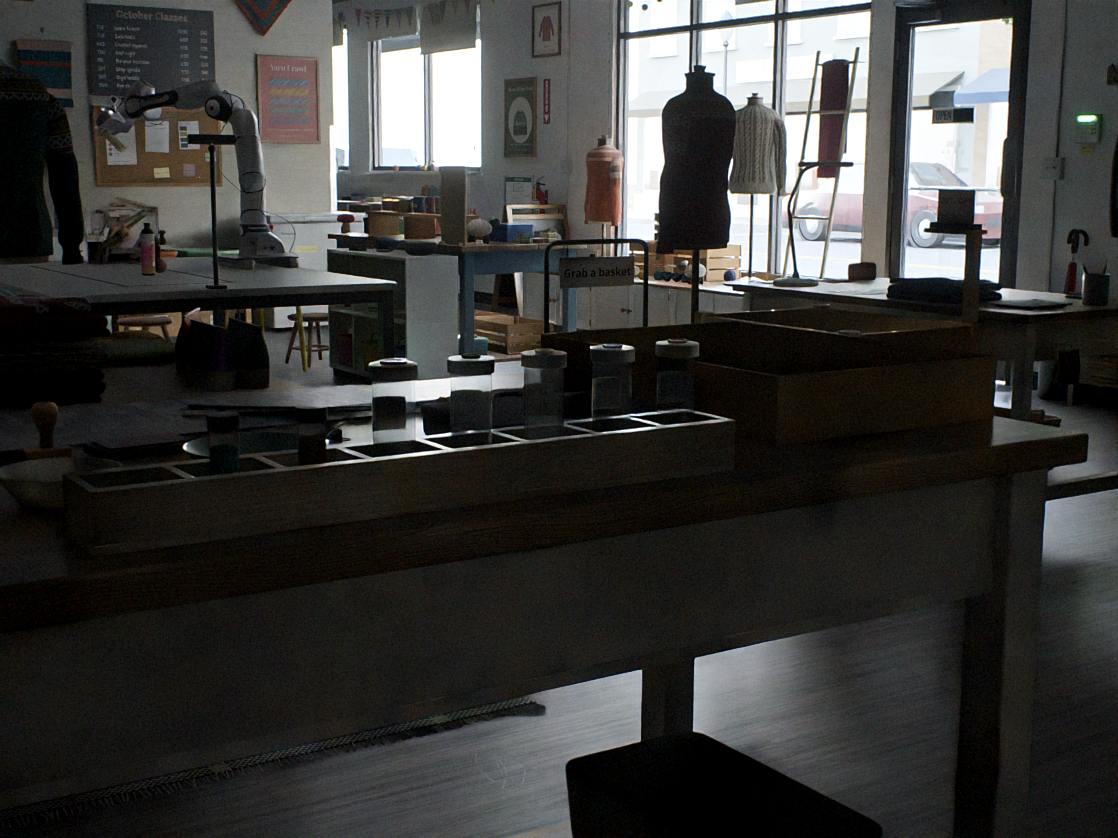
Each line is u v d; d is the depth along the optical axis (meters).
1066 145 7.827
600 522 1.305
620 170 10.561
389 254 7.916
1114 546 4.753
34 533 1.179
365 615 1.247
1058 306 4.667
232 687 1.190
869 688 3.440
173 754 1.172
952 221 4.472
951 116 8.479
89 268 6.333
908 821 2.739
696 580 1.441
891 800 2.830
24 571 1.069
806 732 3.169
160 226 10.689
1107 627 3.910
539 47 11.988
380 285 5.641
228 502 1.160
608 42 11.201
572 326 8.293
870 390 1.631
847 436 1.623
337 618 1.233
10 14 9.931
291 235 10.632
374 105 14.663
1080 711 3.301
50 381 3.004
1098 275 4.743
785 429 1.571
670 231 5.058
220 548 1.136
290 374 8.578
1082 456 1.659
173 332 10.449
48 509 1.262
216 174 10.849
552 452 1.321
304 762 2.994
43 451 1.430
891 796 2.848
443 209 7.970
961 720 1.742
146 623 1.143
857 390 1.621
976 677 1.716
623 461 1.366
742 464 1.470
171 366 3.623
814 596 1.532
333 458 1.279
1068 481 4.778
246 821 2.723
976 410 1.731
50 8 10.065
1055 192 7.911
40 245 4.180
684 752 2.154
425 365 7.774
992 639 1.691
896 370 1.649
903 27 8.714
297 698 1.223
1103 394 7.717
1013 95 8.090
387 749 3.064
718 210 5.189
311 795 2.837
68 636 1.111
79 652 1.118
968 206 4.415
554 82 11.865
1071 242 7.714
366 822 2.722
